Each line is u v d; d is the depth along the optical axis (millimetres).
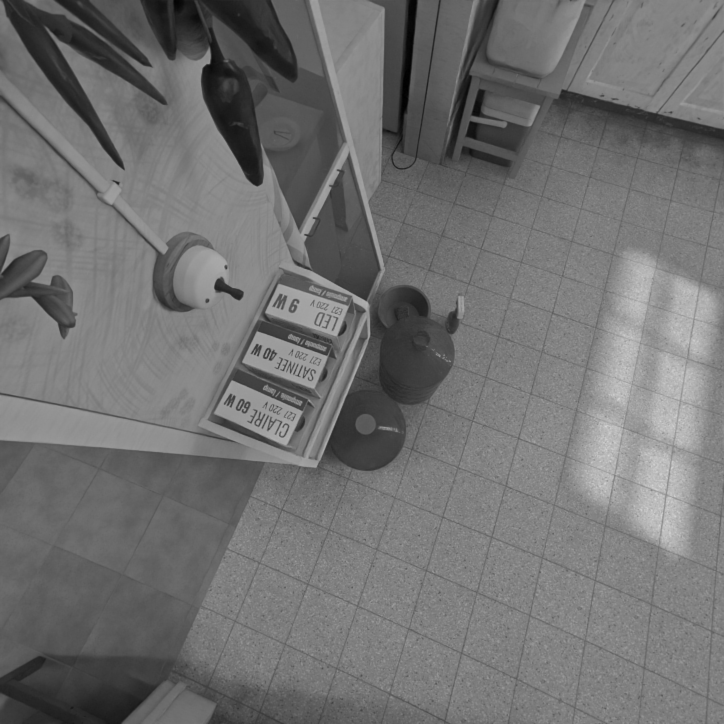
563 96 2126
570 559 1487
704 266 1851
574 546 1500
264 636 1406
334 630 1413
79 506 1525
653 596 1457
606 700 1368
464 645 1404
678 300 1800
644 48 1774
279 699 1356
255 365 524
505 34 1448
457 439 1611
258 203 459
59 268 255
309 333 564
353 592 1448
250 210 448
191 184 342
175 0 219
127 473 1560
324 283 580
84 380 306
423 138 1895
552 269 1840
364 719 1342
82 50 171
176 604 1433
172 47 217
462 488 1556
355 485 1555
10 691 1243
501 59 1525
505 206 1939
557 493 1555
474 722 1344
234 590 1446
